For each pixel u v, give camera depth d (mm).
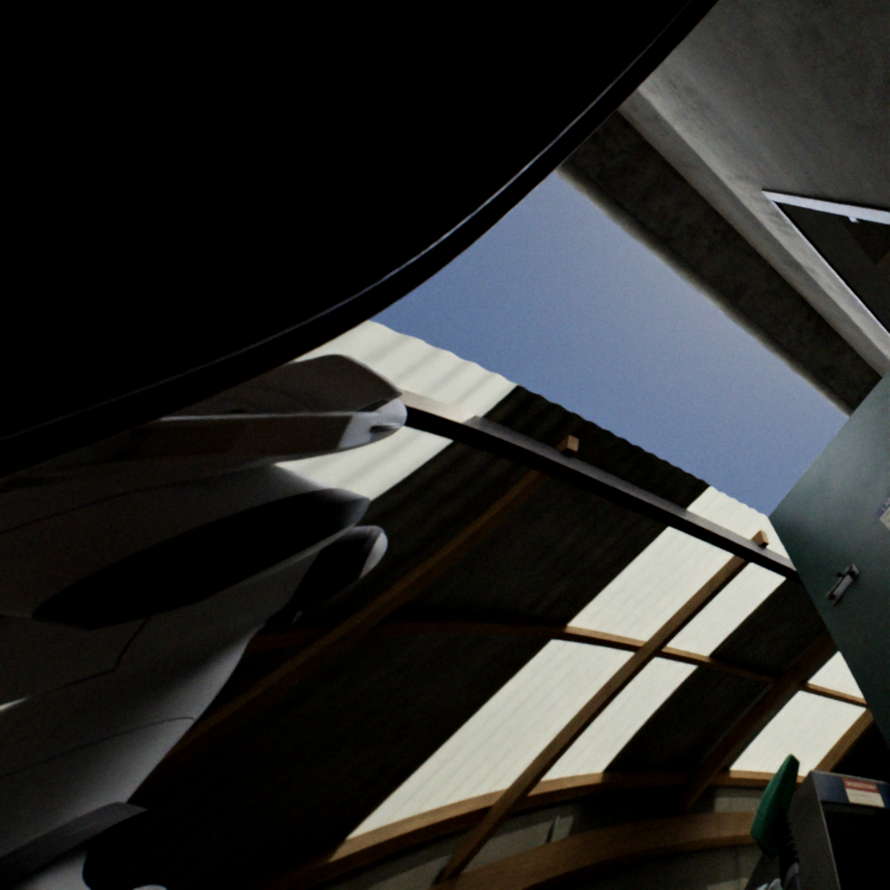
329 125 357
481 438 1640
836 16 677
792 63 869
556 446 1987
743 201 2253
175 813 2144
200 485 622
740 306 3490
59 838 815
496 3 367
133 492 610
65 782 831
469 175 336
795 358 3753
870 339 2948
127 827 856
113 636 841
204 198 356
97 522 601
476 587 2135
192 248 361
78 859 827
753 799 3704
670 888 3055
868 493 2011
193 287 366
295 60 349
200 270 364
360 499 667
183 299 367
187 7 340
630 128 2805
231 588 632
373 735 2279
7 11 333
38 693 854
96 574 598
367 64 355
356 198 369
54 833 818
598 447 2070
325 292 332
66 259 355
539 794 2752
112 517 603
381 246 332
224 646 892
